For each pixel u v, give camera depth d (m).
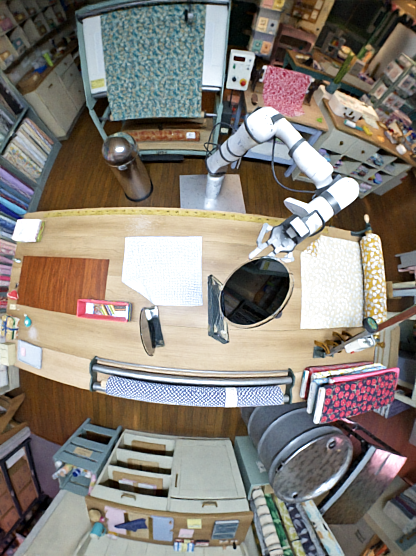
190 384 0.680
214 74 0.928
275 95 1.078
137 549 0.490
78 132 2.011
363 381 0.509
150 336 0.652
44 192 1.859
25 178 1.555
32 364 0.730
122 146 1.116
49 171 1.895
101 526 0.555
